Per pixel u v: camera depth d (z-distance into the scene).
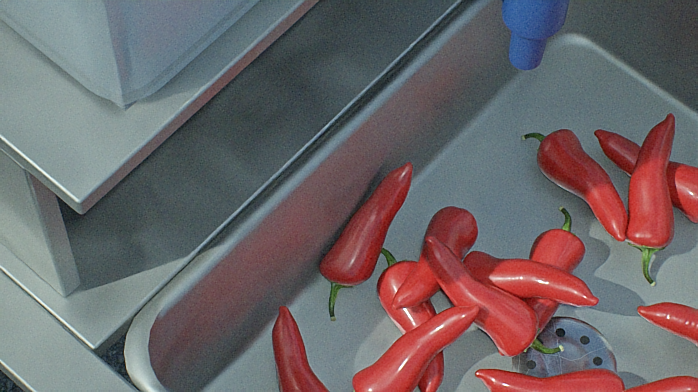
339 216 0.934
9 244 0.822
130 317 0.817
